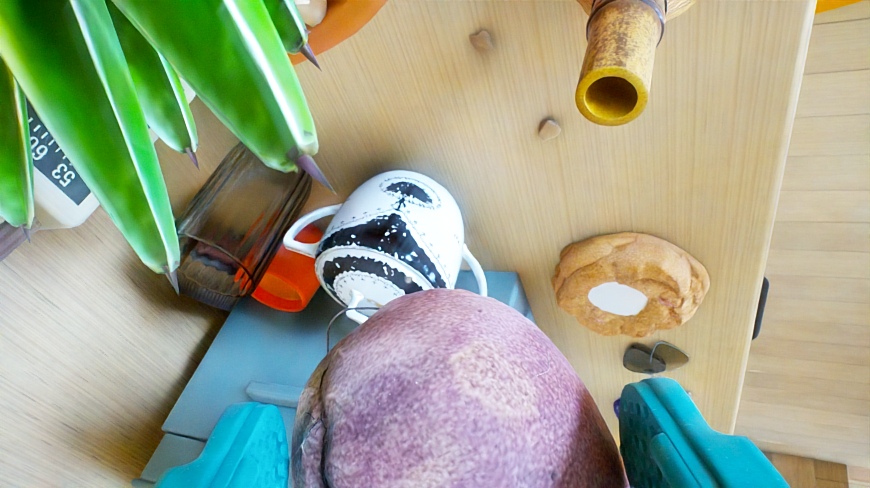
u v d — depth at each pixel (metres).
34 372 0.423
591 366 0.510
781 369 1.932
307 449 0.133
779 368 1.931
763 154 0.294
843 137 1.235
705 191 0.323
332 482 0.125
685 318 0.393
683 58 0.268
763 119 0.279
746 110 0.278
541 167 0.347
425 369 0.124
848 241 1.442
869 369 1.794
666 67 0.274
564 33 0.277
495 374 0.124
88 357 0.461
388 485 0.117
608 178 0.338
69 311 0.446
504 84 0.309
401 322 0.137
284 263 0.434
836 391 1.933
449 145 0.356
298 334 0.469
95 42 0.106
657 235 0.361
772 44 0.251
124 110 0.112
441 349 0.127
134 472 0.504
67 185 0.304
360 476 0.120
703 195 0.326
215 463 0.108
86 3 0.105
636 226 0.361
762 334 1.822
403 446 0.118
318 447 0.131
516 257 0.422
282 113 0.073
